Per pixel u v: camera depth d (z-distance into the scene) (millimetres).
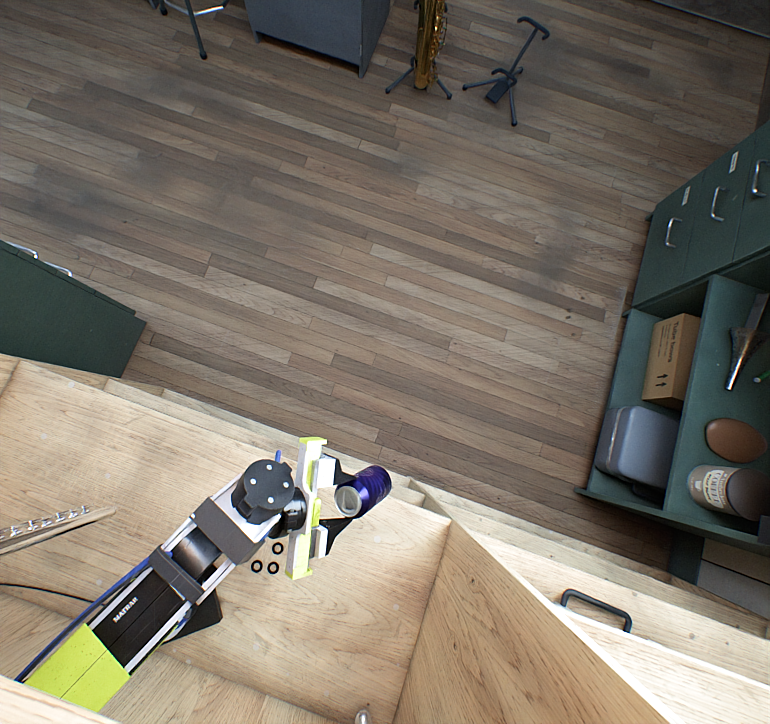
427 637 772
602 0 2111
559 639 402
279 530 525
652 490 1571
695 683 448
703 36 2090
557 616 419
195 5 2032
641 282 1702
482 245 1848
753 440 1177
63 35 1979
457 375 1738
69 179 1846
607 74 2031
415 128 1945
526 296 1810
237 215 1838
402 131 1940
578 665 365
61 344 1321
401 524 866
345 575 845
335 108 1951
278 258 1809
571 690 363
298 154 1902
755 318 1224
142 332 1730
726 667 781
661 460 1434
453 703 576
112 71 1951
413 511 872
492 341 1769
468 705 533
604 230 1879
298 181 1877
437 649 703
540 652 424
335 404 1701
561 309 1804
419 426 1695
